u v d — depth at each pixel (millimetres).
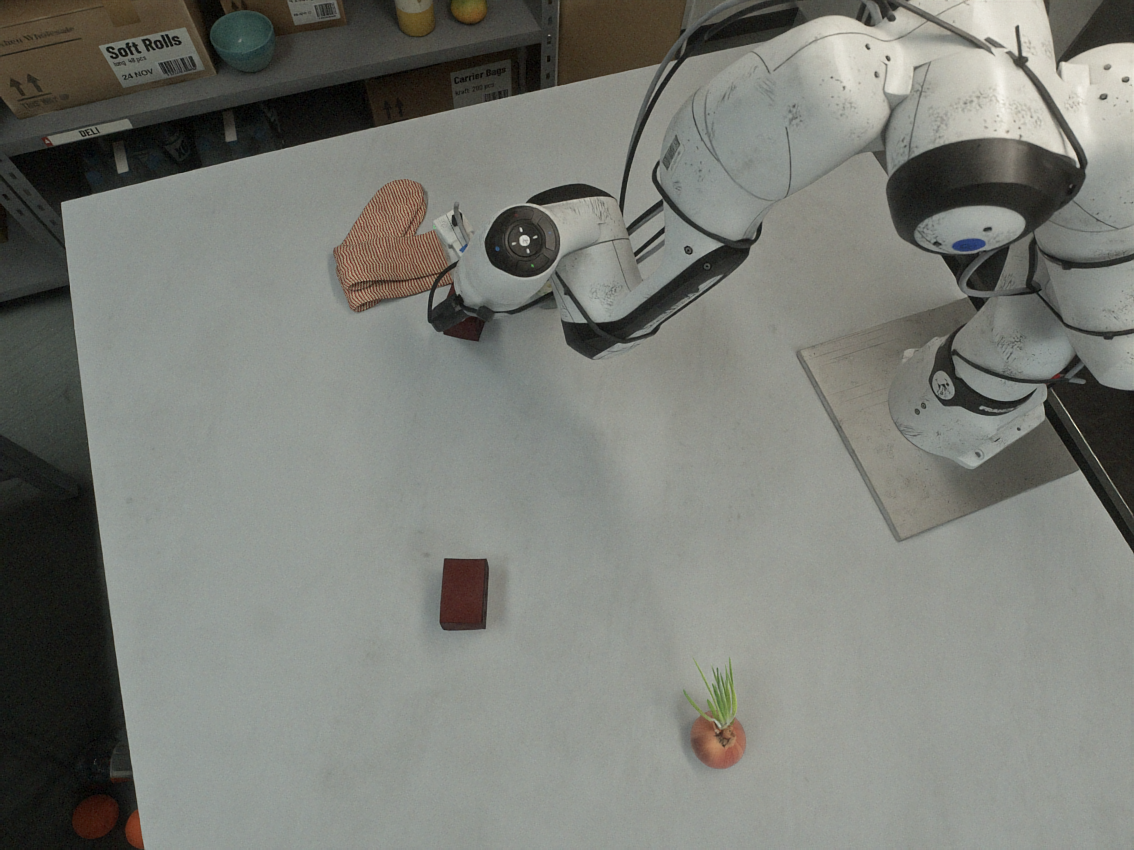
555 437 988
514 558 920
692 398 1023
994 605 931
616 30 1853
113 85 1467
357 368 1012
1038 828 829
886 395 1028
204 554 900
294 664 856
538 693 859
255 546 907
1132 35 1313
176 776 802
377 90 1846
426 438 977
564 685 864
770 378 1042
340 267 1031
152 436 956
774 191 562
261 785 803
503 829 801
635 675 873
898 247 1149
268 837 784
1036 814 835
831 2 2157
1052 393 1752
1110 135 479
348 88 2082
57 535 1676
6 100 1411
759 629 903
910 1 503
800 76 487
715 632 898
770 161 532
